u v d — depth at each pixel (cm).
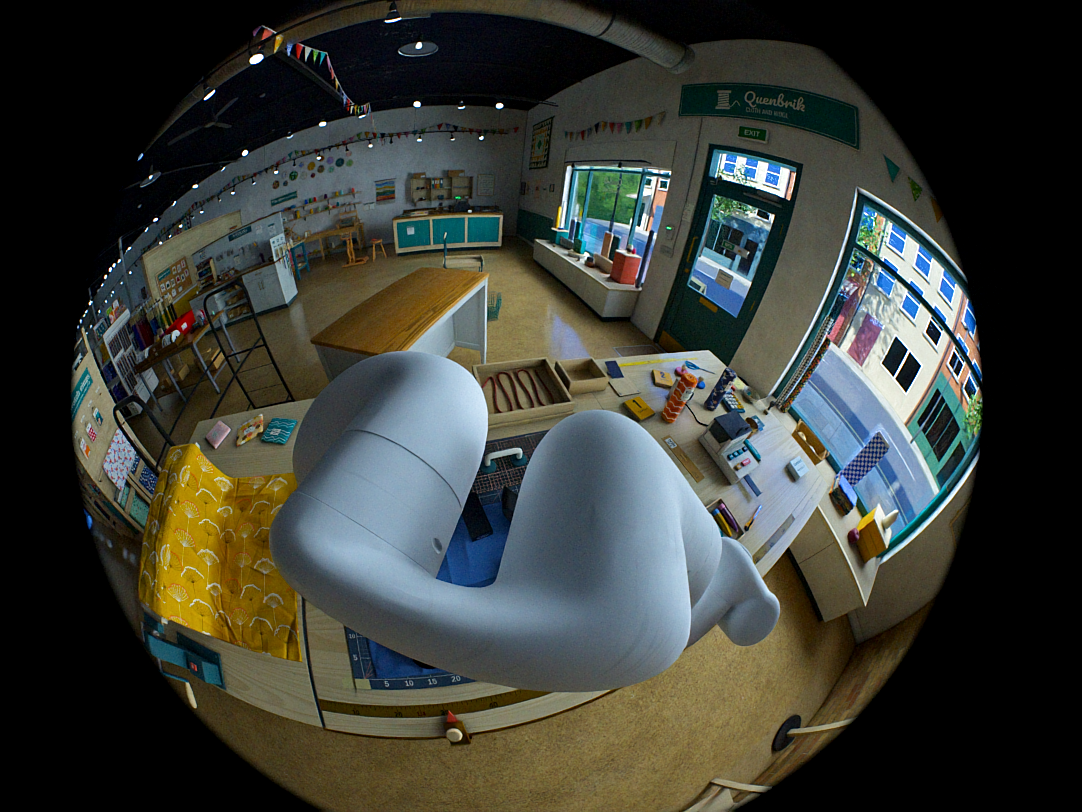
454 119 478.9
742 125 112.2
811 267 119.5
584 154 360.3
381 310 142.0
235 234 236.7
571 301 399.0
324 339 116.9
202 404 170.9
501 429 83.8
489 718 28.3
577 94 305.9
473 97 398.3
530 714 29.6
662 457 12.1
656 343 330.7
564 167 434.3
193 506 33.2
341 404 16.2
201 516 35.2
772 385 181.7
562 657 5.3
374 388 16.0
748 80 67.5
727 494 70.5
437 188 597.5
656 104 185.8
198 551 28.7
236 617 25.8
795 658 62.4
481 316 220.7
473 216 541.1
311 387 214.3
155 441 110.1
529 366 105.0
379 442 11.2
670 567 7.3
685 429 90.8
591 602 6.3
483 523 58.3
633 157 264.8
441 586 7.4
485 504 64.9
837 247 89.5
